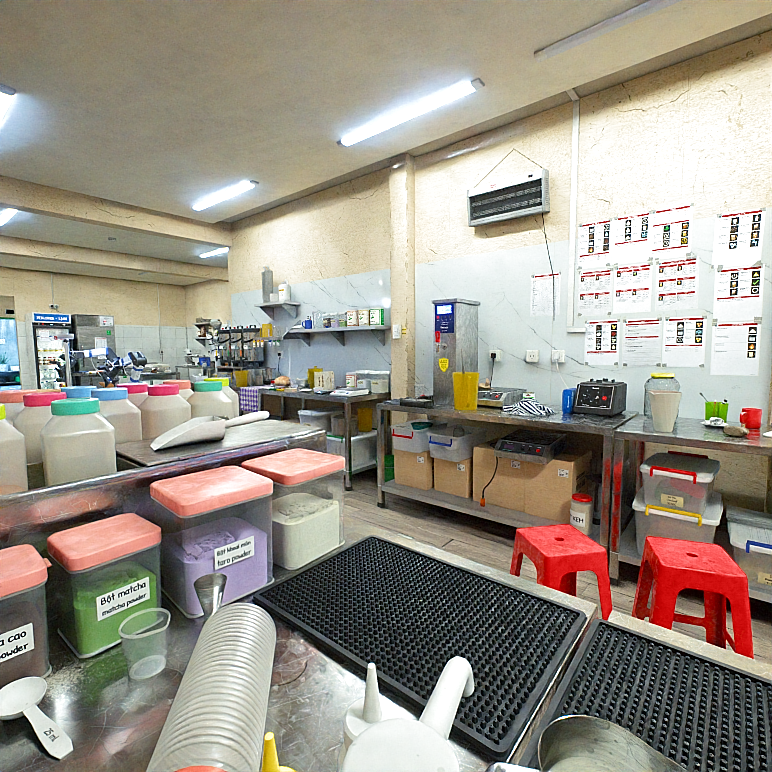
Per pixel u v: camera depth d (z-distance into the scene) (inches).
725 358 96.34
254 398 175.11
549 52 88.11
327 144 129.30
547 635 24.40
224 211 191.65
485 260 131.78
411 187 145.12
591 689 20.54
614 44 87.35
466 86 99.91
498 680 21.14
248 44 86.50
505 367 130.21
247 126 118.44
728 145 93.47
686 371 101.23
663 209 101.66
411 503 131.90
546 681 20.70
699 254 98.00
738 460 96.41
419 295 148.49
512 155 124.13
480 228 132.22
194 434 35.07
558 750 14.12
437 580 30.23
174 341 431.14
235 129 120.01
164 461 31.22
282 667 22.26
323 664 22.44
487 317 132.78
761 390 92.89
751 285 92.60
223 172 149.23
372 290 162.10
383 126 117.08
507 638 24.04
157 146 129.70
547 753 13.83
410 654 22.62
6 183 153.50
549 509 102.03
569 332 117.47
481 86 99.40
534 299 122.95
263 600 27.53
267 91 102.38
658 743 17.73
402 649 23.27
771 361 91.50
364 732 5.13
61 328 338.50
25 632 20.73
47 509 25.82
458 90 101.35
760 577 72.42
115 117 113.31
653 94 101.44
